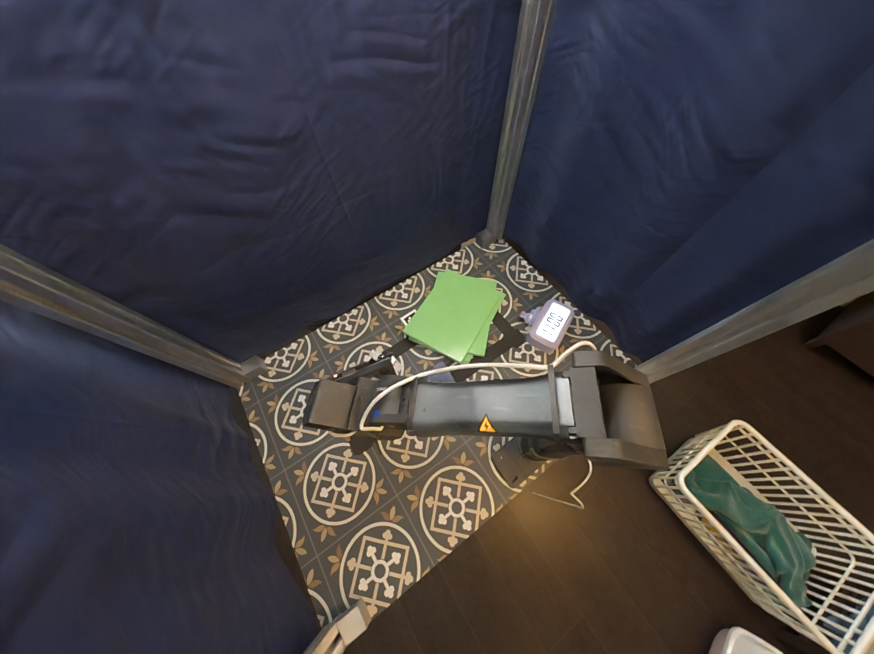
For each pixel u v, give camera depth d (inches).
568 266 29.59
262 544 20.45
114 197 14.05
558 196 25.46
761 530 42.07
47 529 10.25
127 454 15.19
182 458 18.22
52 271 14.26
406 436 25.10
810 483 40.60
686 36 14.31
